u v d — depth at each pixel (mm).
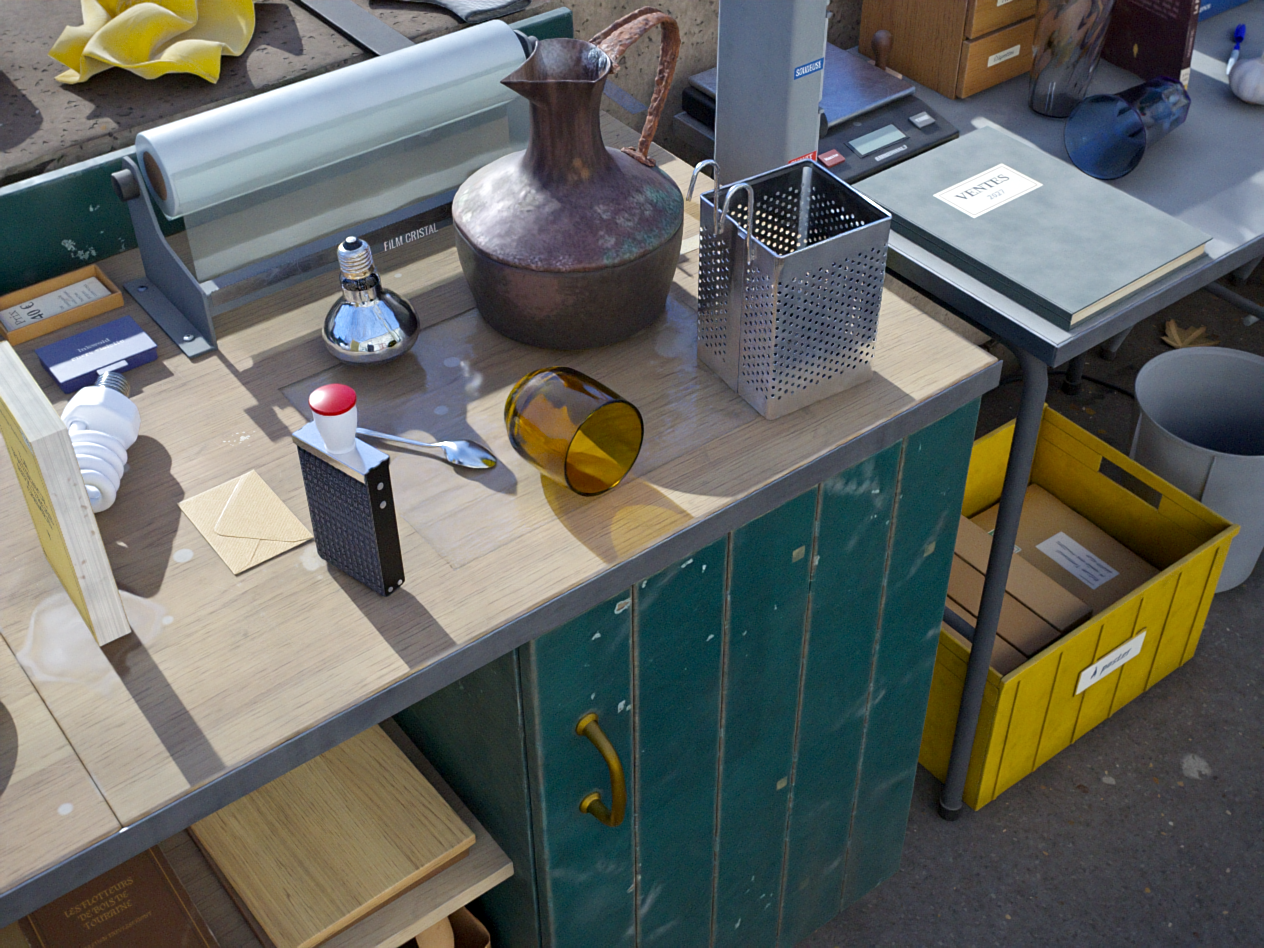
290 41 1537
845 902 1677
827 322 1184
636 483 1161
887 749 1540
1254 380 2175
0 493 1159
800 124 1383
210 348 1289
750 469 1172
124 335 1286
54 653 1036
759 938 1588
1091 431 2463
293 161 1321
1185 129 1683
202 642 1043
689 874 1419
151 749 974
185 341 1297
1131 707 2033
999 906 1808
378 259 1396
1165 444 2053
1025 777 1949
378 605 1067
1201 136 1671
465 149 1426
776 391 1198
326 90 1334
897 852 1694
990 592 1649
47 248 1359
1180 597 1954
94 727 988
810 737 1424
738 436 1202
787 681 1342
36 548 1114
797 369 1196
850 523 1269
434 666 1029
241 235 1328
